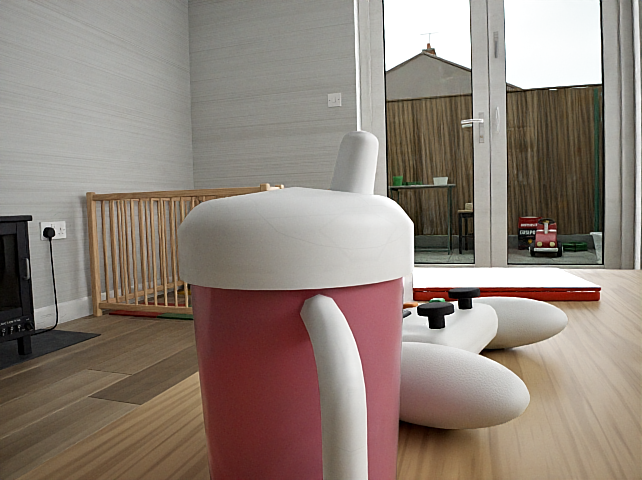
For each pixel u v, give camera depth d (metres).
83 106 2.410
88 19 2.429
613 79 2.647
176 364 1.621
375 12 3.040
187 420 0.207
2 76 1.970
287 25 3.084
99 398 1.330
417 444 0.181
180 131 3.229
